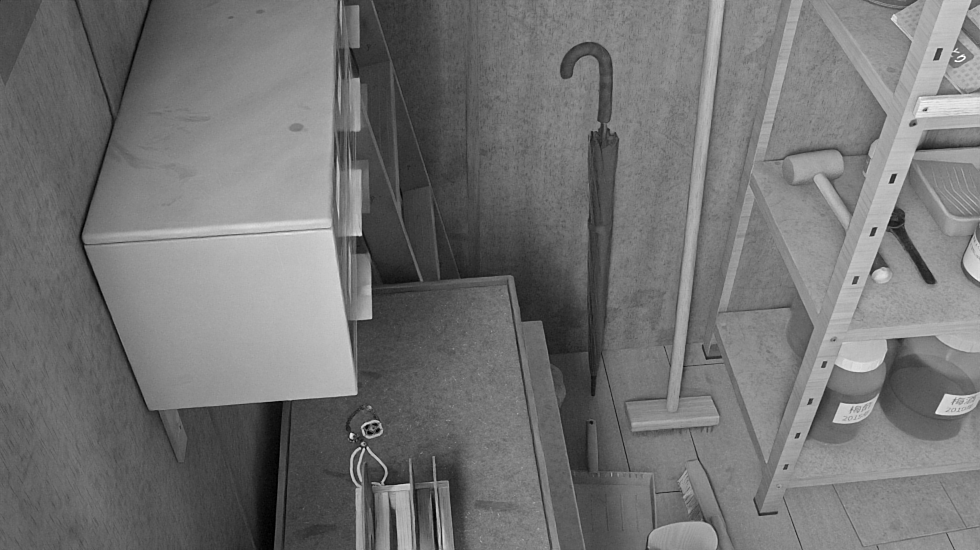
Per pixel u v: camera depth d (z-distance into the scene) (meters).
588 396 2.169
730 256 2.020
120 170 0.622
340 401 1.175
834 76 1.788
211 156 0.633
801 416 1.724
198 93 0.685
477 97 1.738
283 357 0.670
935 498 1.951
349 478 1.096
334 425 1.149
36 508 0.490
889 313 1.599
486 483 1.092
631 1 1.638
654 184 1.927
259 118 0.663
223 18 0.759
